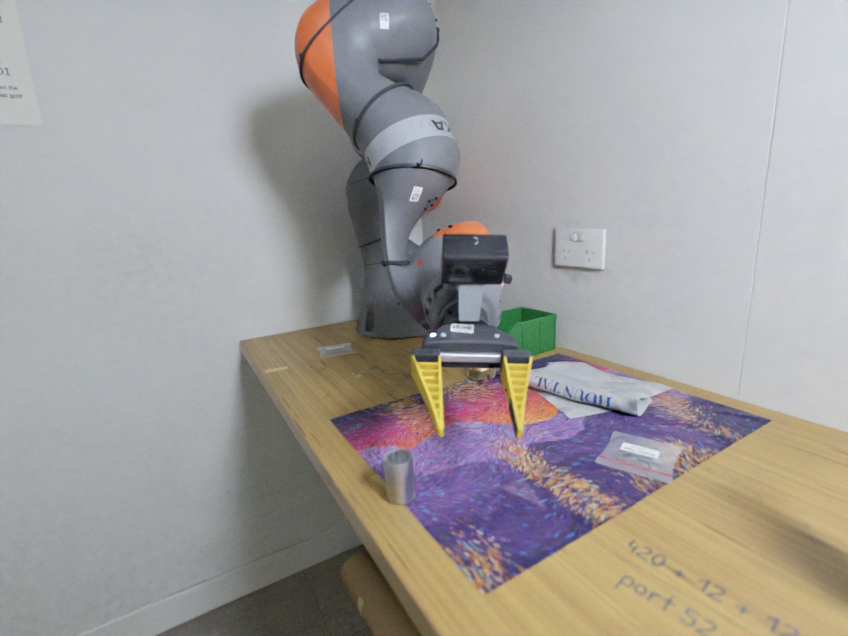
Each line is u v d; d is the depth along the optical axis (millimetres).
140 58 908
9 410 906
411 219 638
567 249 848
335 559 1358
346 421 634
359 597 1123
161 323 1020
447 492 459
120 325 979
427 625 320
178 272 1018
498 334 472
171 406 1064
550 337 887
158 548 1108
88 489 1005
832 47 480
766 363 591
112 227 938
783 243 551
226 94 1000
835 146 493
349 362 896
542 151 870
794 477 448
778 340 574
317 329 1183
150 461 1062
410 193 603
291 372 857
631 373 749
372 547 407
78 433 975
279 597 1229
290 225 1130
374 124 596
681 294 677
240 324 1112
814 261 527
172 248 1003
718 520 394
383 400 702
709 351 654
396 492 438
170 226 993
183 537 1135
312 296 1194
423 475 492
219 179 1026
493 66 946
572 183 821
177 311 1032
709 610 308
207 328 1073
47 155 862
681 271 670
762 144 552
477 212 1085
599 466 486
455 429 591
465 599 330
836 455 481
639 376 734
